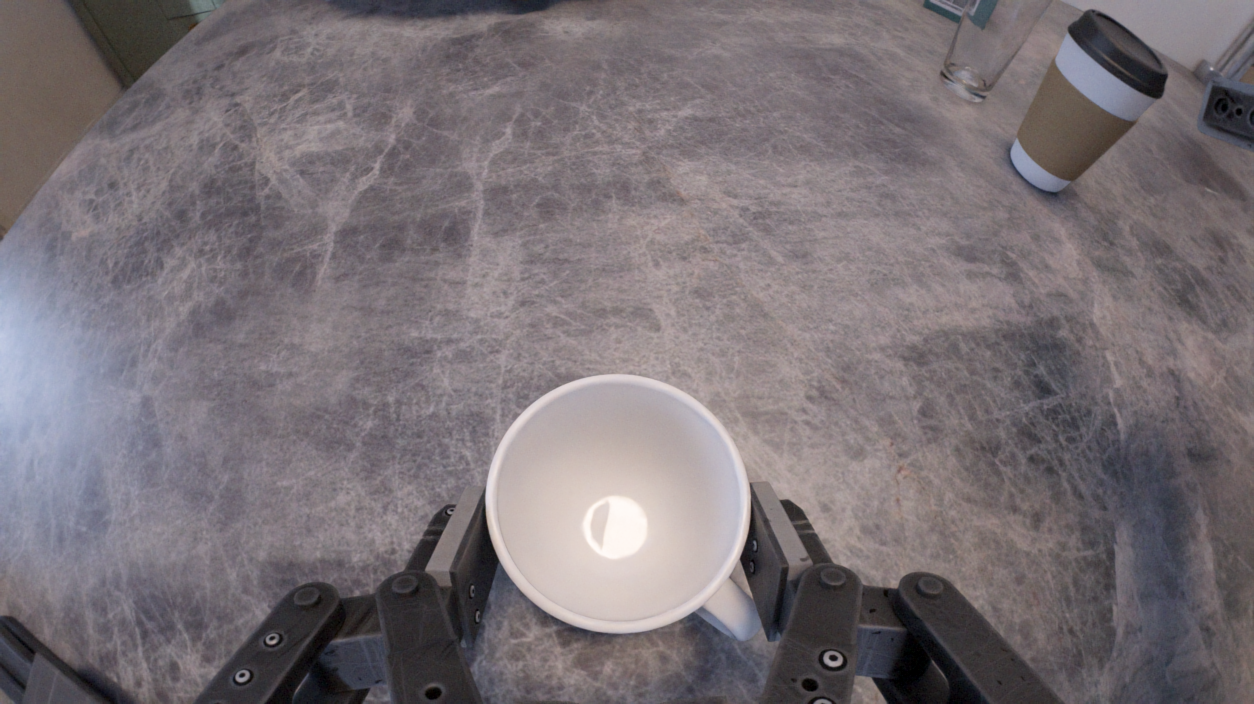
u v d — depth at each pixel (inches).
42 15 36.14
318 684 3.07
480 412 7.39
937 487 7.08
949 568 6.50
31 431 6.54
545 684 5.73
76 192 9.66
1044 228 9.90
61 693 3.89
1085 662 5.70
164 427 6.90
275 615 2.91
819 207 9.59
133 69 47.72
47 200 9.57
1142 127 13.23
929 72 12.62
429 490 6.81
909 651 3.21
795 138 10.55
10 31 32.74
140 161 10.11
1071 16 17.73
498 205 9.26
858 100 11.49
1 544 5.44
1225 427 7.66
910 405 7.70
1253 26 14.02
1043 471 7.20
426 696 2.34
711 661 5.94
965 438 7.46
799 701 2.31
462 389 7.54
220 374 7.43
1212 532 6.56
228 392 7.29
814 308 8.47
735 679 5.83
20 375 7.06
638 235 9.03
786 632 2.83
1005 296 8.86
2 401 6.73
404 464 6.96
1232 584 6.03
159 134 10.63
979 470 7.21
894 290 8.75
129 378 7.26
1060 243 9.73
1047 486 7.08
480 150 9.98
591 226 9.08
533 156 9.91
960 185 10.28
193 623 5.55
